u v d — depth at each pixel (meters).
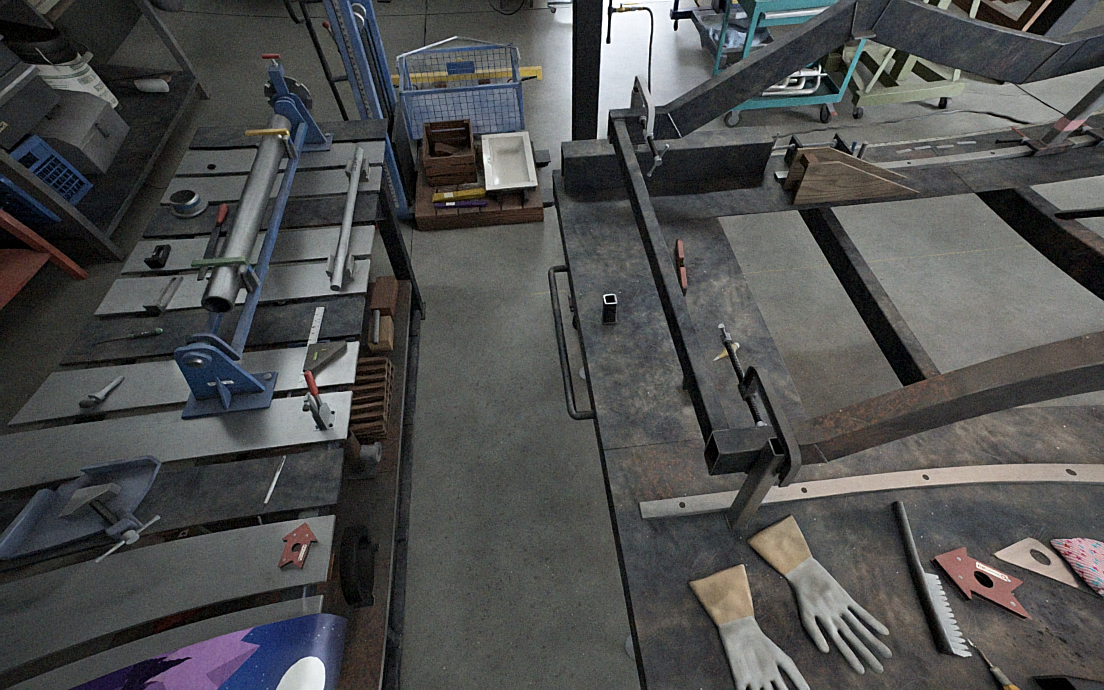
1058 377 1.017
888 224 3.497
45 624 1.318
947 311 3.056
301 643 1.248
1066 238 2.005
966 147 2.311
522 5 5.495
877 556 1.308
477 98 4.300
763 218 3.533
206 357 1.479
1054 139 2.224
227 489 1.466
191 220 2.117
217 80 4.535
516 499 2.391
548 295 3.123
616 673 2.003
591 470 2.474
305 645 1.246
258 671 1.226
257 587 1.321
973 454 1.471
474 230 3.460
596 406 1.548
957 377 1.060
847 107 4.337
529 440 2.564
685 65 4.758
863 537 1.334
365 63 2.728
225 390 1.598
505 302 3.090
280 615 1.285
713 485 1.409
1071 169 2.194
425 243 3.385
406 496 2.339
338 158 2.370
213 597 1.313
